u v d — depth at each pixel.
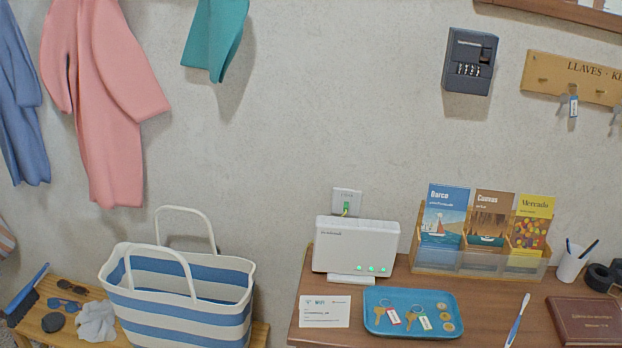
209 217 1.039
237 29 0.713
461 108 0.818
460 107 0.818
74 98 0.856
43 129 0.989
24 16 0.840
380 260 0.864
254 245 1.061
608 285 0.831
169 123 0.928
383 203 0.949
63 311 1.110
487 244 0.907
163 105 0.869
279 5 0.773
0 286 1.402
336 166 0.921
